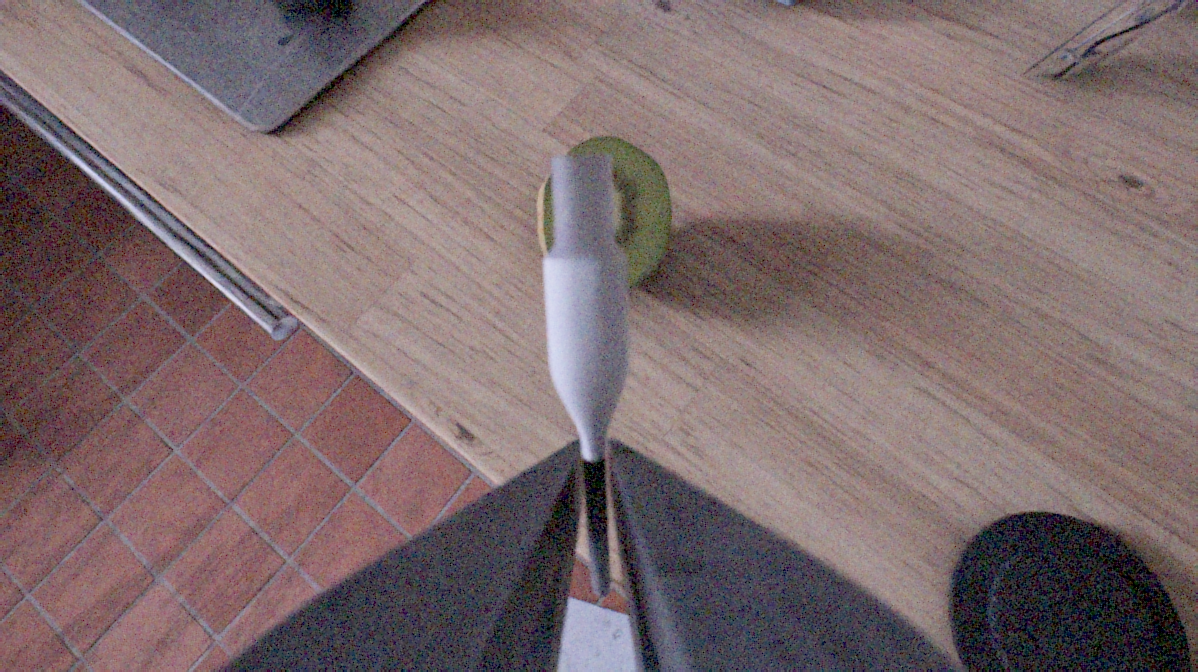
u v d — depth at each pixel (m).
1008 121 0.289
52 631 1.034
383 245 0.268
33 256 1.305
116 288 1.273
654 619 0.062
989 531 0.214
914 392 0.241
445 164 0.283
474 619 0.053
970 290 0.257
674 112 0.293
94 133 0.292
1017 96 0.295
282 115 0.288
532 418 0.238
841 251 0.264
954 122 0.290
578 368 0.087
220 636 1.030
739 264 0.263
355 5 0.314
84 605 1.048
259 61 0.300
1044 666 0.196
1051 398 0.239
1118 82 0.298
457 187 0.279
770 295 0.257
